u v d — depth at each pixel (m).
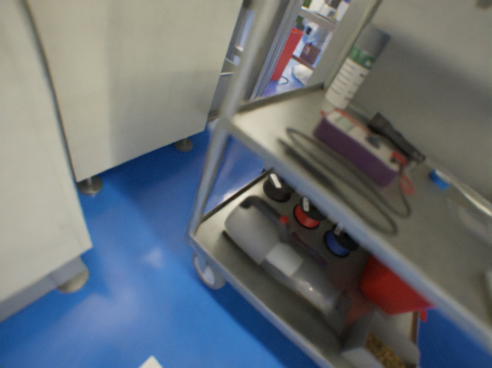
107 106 0.546
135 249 0.656
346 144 0.395
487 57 0.451
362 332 0.479
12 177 0.254
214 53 0.721
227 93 0.309
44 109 0.236
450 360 0.773
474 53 0.459
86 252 0.594
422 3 0.473
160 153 0.947
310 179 0.331
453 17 0.455
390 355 0.508
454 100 0.512
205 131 1.153
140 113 0.650
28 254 0.342
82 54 0.423
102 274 0.575
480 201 0.534
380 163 0.374
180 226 0.764
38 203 0.302
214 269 0.590
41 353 0.439
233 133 0.332
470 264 0.343
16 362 0.422
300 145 0.377
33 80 0.212
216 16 0.619
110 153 0.653
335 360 0.470
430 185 0.493
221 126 0.340
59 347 0.452
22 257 0.337
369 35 0.465
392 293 0.549
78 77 0.445
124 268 0.609
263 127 0.380
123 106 0.586
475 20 0.440
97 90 0.497
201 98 0.829
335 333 0.513
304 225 0.710
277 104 0.460
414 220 0.366
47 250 0.369
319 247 0.677
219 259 0.543
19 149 0.241
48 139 0.260
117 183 0.777
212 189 0.922
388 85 0.585
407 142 0.533
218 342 0.573
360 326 0.506
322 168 0.362
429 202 0.433
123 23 0.444
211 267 0.590
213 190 0.921
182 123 0.840
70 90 0.449
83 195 0.698
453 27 0.461
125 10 0.430
